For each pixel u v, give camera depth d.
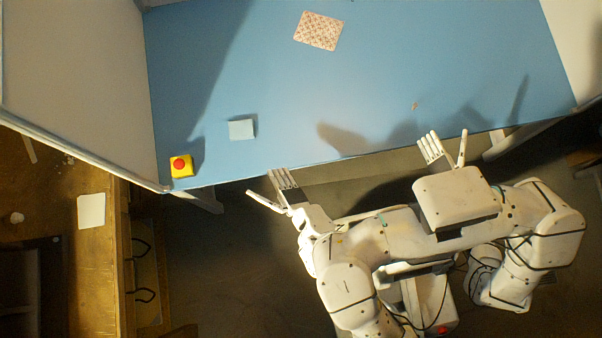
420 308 1.726
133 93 1.391
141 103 1.450
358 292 0.795
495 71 1.533
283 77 1.555
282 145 1.494
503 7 1.593
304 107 1.525
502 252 2.145
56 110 0.908
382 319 0.863
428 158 1.409
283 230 2.207
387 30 1.585
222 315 2.119
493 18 1.583
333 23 1.588
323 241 0.879
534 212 0.805
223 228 2.220
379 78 1.541
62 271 1.262
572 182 2.215
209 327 2.107
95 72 1.135
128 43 1.430
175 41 1.604
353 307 0.804
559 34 1.516
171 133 1.518
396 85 1.533
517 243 0.910
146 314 1.927
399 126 1.497
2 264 1.180
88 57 1.109
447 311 1.732
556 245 0.824
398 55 1.560
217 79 1.561
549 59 1.538
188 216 2.240
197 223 2.230
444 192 0.718
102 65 1.188
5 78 0.756
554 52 1.544
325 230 1.164
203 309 2.128
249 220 2.225
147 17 1.632
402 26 1.587
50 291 1.249
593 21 1.336
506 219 0.800
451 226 0.753
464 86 1.524
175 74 1.572
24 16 0.849
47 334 1.220
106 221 1.338
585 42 1.392
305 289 2.135
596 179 2.032
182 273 2.173
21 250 1.272
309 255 1.147
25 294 1.159
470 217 0.691
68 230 1.335
